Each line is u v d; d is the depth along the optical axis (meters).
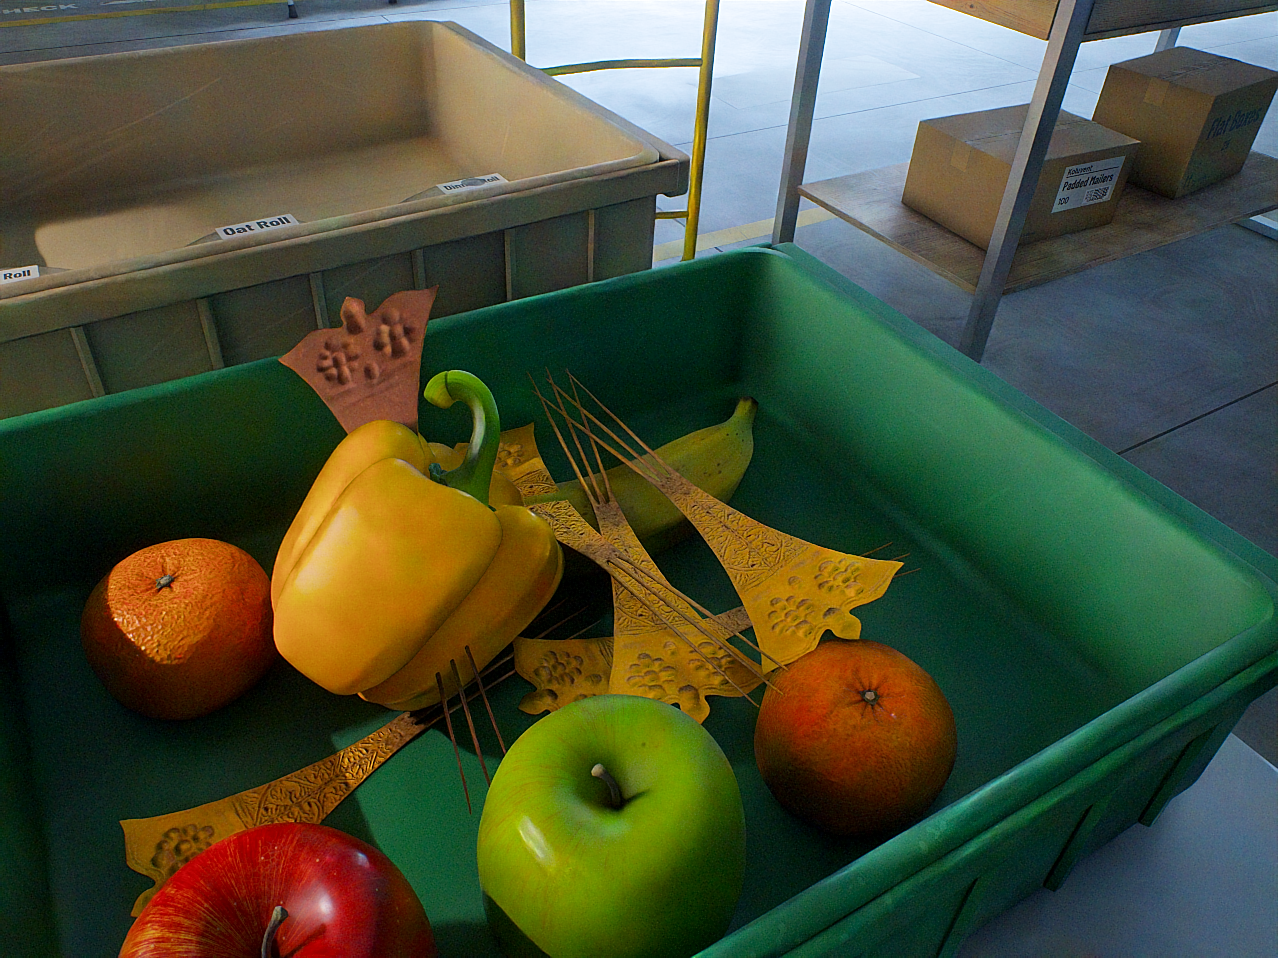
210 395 0.365
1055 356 2.269
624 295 0.439
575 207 0.510
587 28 4.218
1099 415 2.088
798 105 2.324
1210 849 0.332
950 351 0.409
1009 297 2.485
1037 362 2.245
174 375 0.443
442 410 0.423
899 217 2.345
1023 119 2.327
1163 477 1.929
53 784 0.316
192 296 0.423
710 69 1.771
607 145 0.565
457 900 0.293
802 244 2.667
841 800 0.292
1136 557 0.338
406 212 0.463
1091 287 2.549
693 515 0.363
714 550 0.351
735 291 0.473
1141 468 1.949
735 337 0.491
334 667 0.299
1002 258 1.976
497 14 4.324
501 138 0.673
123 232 0.619
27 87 0.598
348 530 0.289
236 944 0.224
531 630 0.377
